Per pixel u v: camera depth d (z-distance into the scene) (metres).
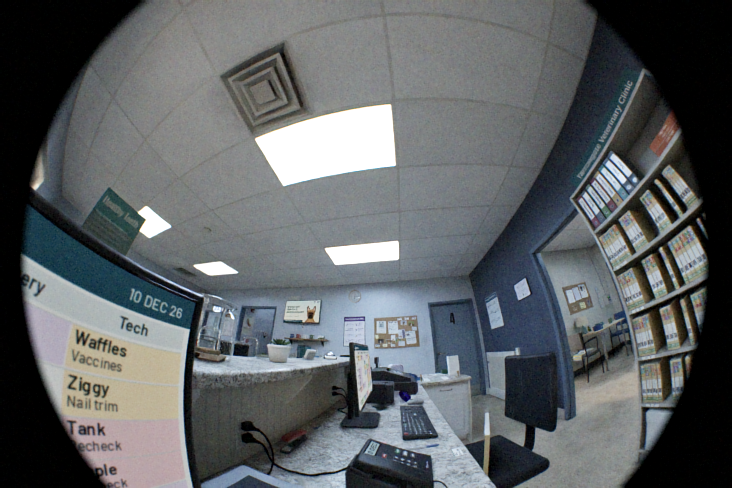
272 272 3.567
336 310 3.934
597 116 0.448
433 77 0.826
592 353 1.341
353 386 0.596
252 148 1.258
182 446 0.054
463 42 0.563
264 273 3.614
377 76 0.852
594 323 1.904
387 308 3.780
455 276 3.864
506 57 0.560
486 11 0.322
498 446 0.550
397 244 2.696
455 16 0.415
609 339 1.606
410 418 0.660
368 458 0.272
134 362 0.052
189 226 2.063
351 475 0.235
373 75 0.846
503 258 2.398
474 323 3.293
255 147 1.255
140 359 0.057
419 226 2.315
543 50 0.389
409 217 2.160
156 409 0.052
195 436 0.188
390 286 4.013
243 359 0.473
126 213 0.139
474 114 1.020
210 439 0.218
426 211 2.059
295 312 3.975
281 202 1.879
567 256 2.710
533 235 1.671
